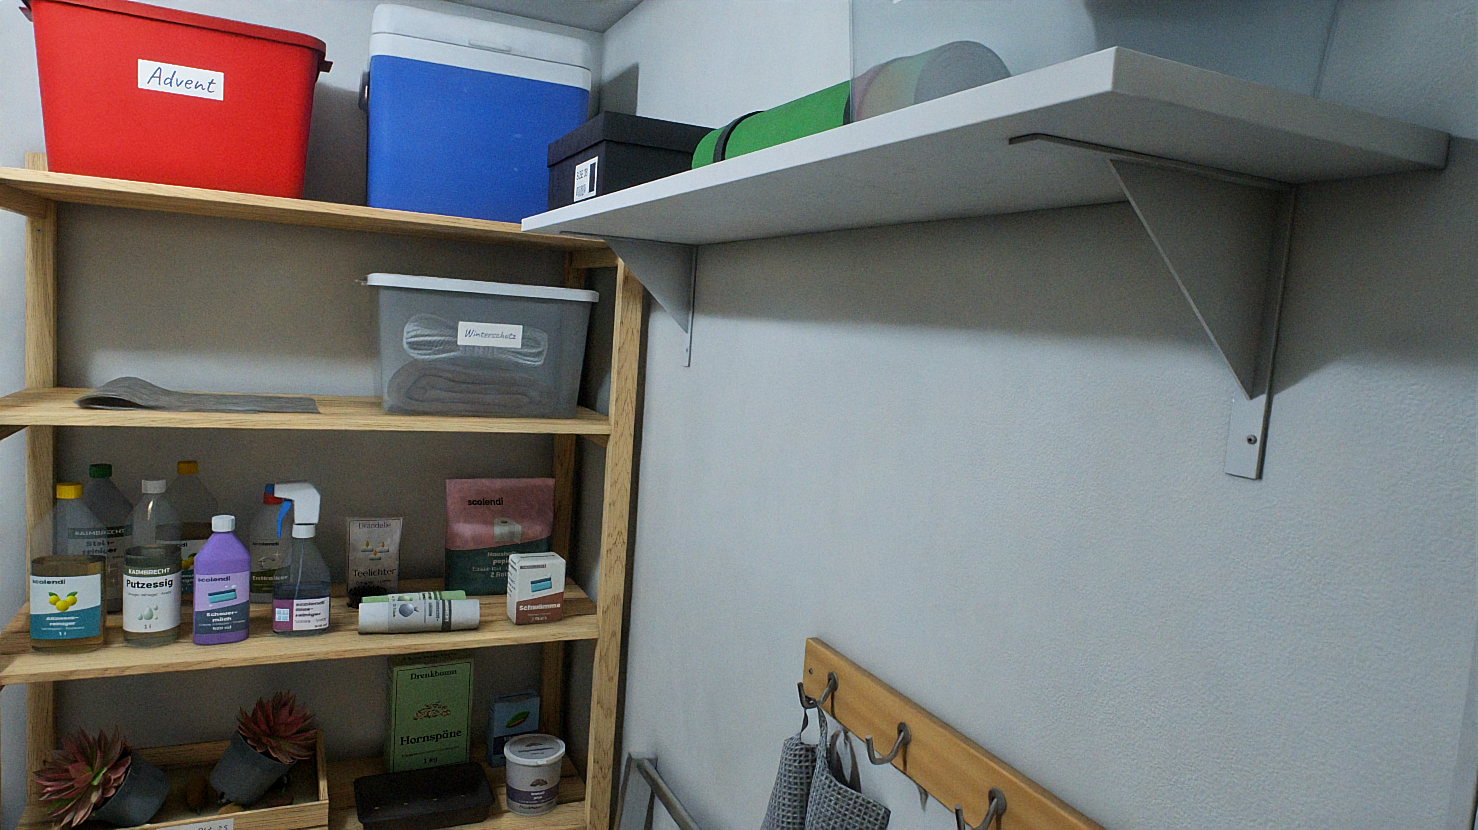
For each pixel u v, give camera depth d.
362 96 1.712
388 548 1.841
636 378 1.701
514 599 1.728
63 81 1.351
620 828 1.607
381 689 1.981
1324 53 0.600
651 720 1.653
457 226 1.549
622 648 1.801
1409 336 0.551
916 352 0.982
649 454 1.693
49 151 1.368
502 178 1.638
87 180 1.331
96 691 1.762
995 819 0.834
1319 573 0.595
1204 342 0.674
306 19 1.770
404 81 1.556
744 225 1.143
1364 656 0.569
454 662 1.937
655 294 1.504
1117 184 0.665
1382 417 0.563
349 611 1.744
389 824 1.682
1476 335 0.520
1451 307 0.531
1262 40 0.639
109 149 1.390
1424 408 0.542
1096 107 0.455
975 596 0.889
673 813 1.455
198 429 1.779
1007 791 0.822
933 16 0.969
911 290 0.992
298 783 1.756
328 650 1.546
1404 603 0.550
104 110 1.379
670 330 1.614
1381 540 0.562
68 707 1.746
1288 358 0.617
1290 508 0.613
